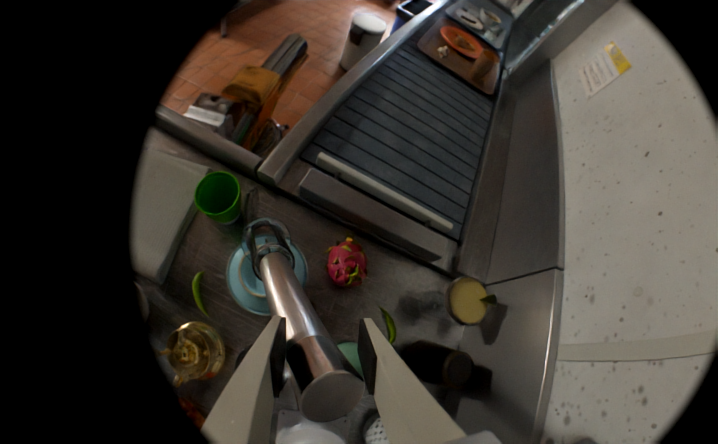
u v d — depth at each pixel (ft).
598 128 1.582
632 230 1.071
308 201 1.549
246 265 1.137
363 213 1.559
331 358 0.294
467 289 1.459
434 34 2.977
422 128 2.250
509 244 1.878
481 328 1.683
